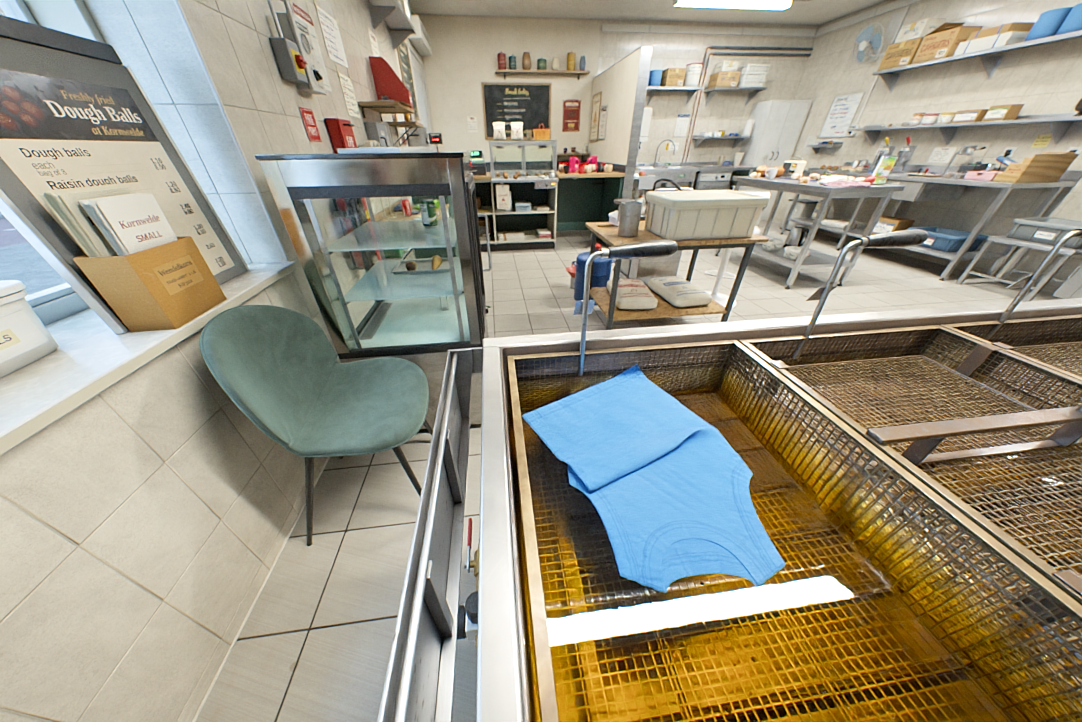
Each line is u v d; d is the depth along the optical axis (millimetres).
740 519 391
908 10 3940
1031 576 283
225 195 1166
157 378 784
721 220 1912
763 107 5236
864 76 4442
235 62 1107
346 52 2035
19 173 661
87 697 618
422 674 292
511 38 4645
